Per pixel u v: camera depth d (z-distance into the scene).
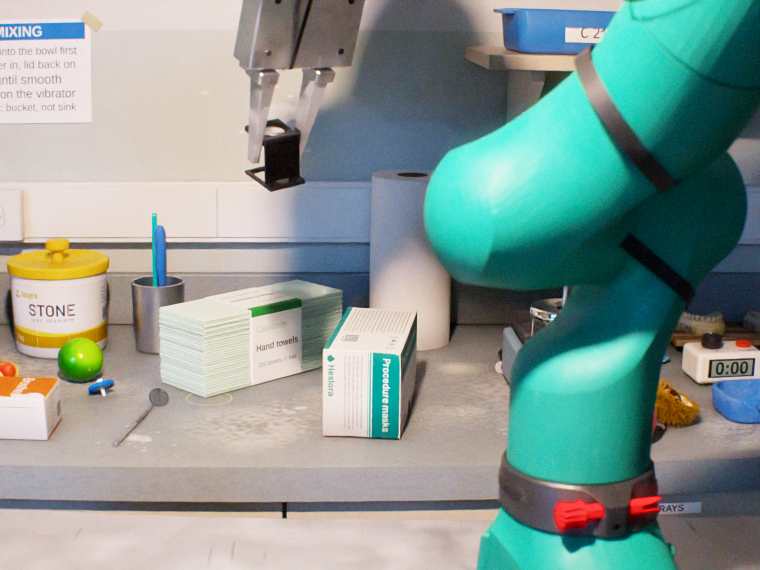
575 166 0.851
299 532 1.197
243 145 1.853
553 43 1.640
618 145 0.831
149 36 1.811
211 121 1.843
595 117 0.835
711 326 1.780
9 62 1.802
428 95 1.854
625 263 0.923
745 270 1.940
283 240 1.859
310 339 1.670
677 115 0.798
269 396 1.570
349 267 1.901
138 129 1.839
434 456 1.379
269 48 1.195
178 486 1.338
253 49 1.186
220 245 1.882
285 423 1.475
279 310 1.619
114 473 1.331
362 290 1.889
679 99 0.789
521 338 1.531
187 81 1.828
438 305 1.773
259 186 1.840
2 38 1.794
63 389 1.577
